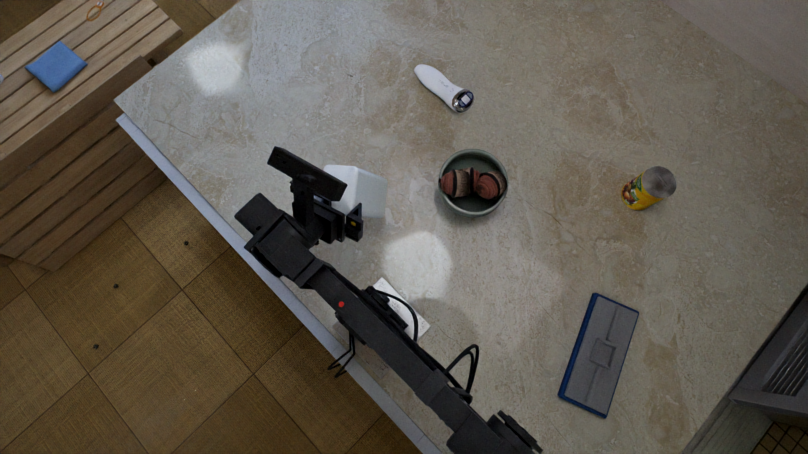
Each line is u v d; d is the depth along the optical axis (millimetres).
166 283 1742
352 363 968
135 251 1778
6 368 1662
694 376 951
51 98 1494
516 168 1084
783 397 1391
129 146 1656
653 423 927
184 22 2070
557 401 940
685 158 1086
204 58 1177
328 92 1146
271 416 1607
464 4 1215
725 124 1109
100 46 1547
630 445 916
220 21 1208
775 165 1078
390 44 1183
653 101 1129
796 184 1065
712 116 1115
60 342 1686
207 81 1159
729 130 1105
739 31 1117
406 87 1147
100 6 1587
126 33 1561
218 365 1657
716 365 956
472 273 1016
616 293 1000
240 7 1220
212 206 1082
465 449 488
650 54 1166
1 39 2056
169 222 1809
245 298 1723
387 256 1028
